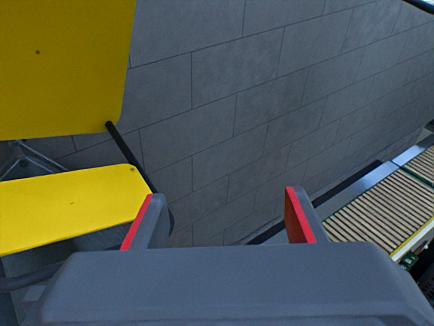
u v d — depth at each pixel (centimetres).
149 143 168.3
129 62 137.3
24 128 79.2
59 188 70.6
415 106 375.9
